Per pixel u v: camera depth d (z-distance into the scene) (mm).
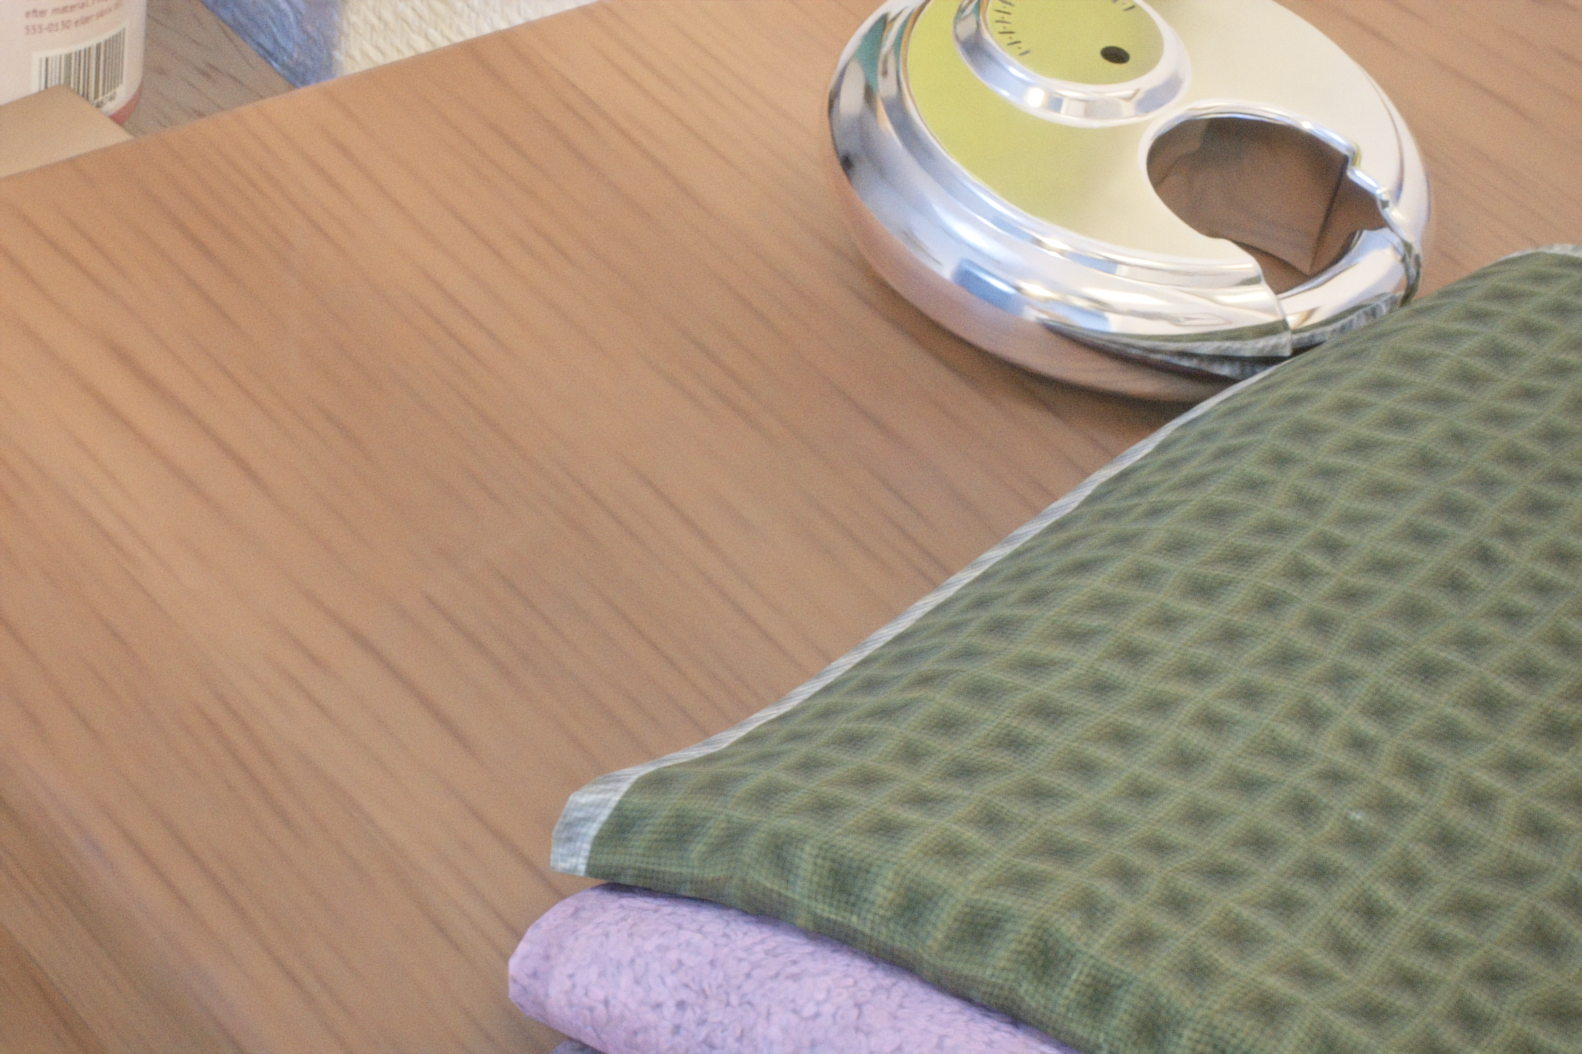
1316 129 470
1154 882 350
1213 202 479
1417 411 415
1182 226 452
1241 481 406
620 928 361
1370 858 355
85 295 449
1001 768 364
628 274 466
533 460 439
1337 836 357
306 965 379
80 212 461
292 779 397
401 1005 377
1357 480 404
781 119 494
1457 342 427
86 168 467
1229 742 367
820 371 457
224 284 454
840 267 473
